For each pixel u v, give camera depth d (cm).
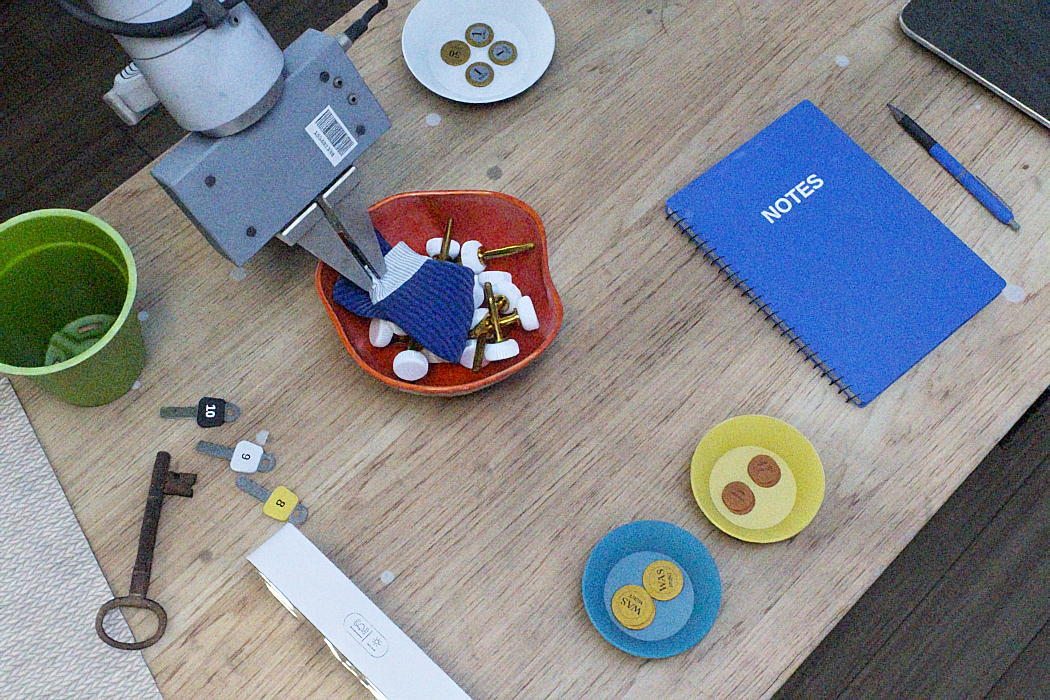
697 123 102.3
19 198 205.6
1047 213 99.1
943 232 97.0
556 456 90.6
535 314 89.0
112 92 84.6
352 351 86.6
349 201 85.2
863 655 176.7
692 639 83.1
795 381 93.1
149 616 85.7
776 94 103.5
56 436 90.9
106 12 70.9
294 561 80.0
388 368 90.8
